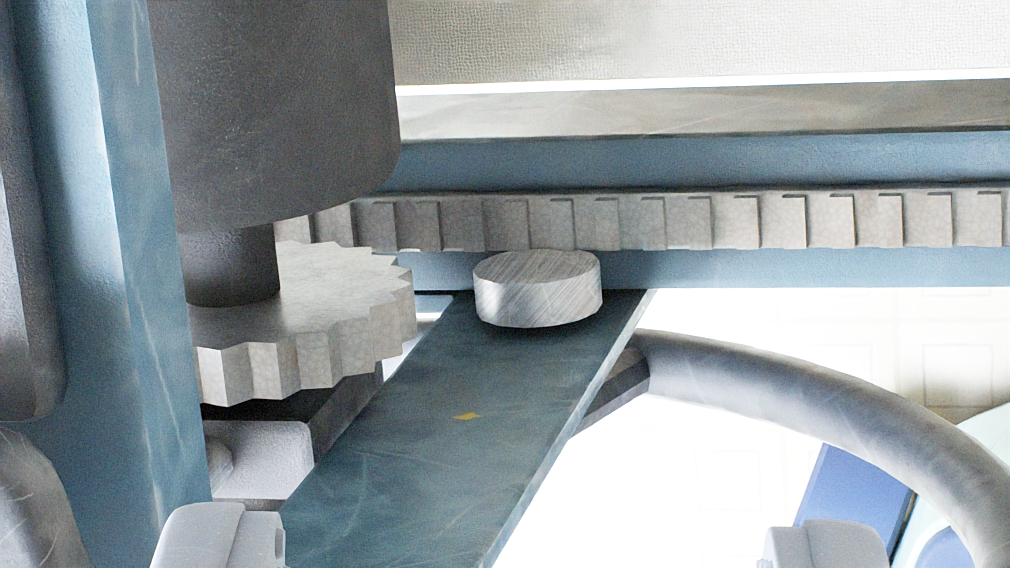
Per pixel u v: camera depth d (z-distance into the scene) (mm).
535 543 1628
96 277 458
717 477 1575
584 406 600
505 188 670
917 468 664
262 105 547
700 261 662
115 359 463
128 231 457
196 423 490
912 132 635
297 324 576
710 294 1533
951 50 594
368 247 632
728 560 1594
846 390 706
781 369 729
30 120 451
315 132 555
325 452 588
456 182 673
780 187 646
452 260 682
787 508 1569
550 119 682
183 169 549
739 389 738
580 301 645
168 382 476
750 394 734
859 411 696
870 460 694
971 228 632
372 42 567
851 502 1416
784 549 224
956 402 1513
